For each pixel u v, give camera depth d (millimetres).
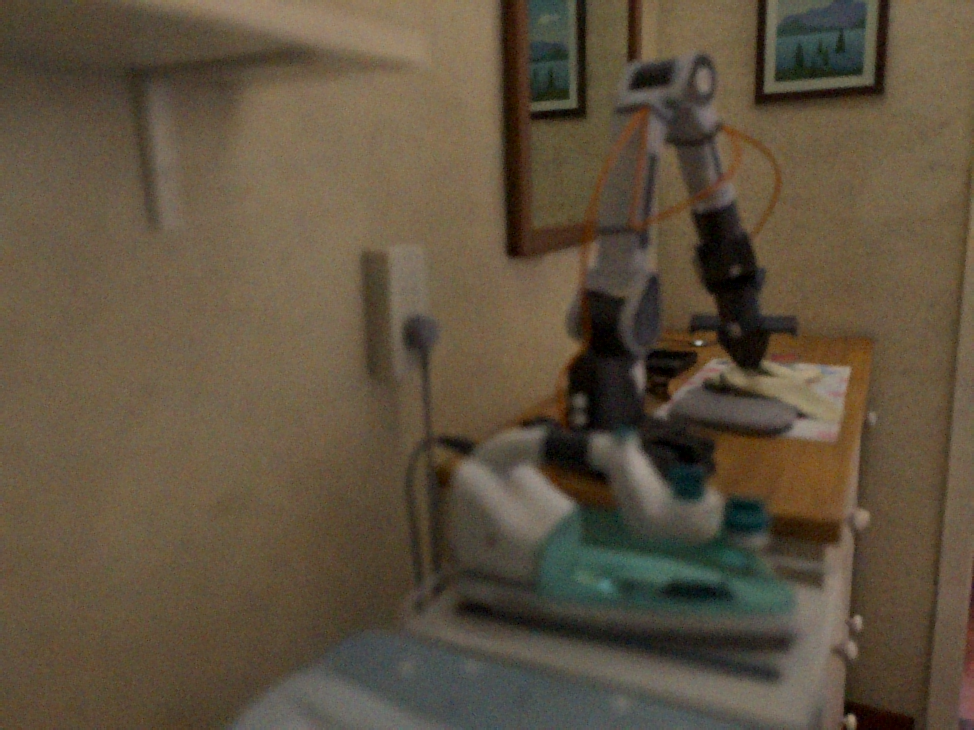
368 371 853
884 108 1608
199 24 421
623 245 918
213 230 648
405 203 897
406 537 942
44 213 519
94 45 467
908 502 1729
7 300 501
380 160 849
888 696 1826
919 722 1807
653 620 661
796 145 1690
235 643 699
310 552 784
